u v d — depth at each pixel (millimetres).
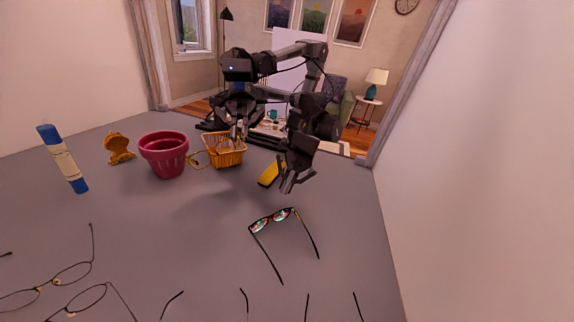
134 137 818
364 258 495
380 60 3138
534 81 276
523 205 246
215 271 418
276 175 698
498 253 258
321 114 516
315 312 380
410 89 689
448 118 442
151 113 1043
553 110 242
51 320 318
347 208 642
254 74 542
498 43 360
